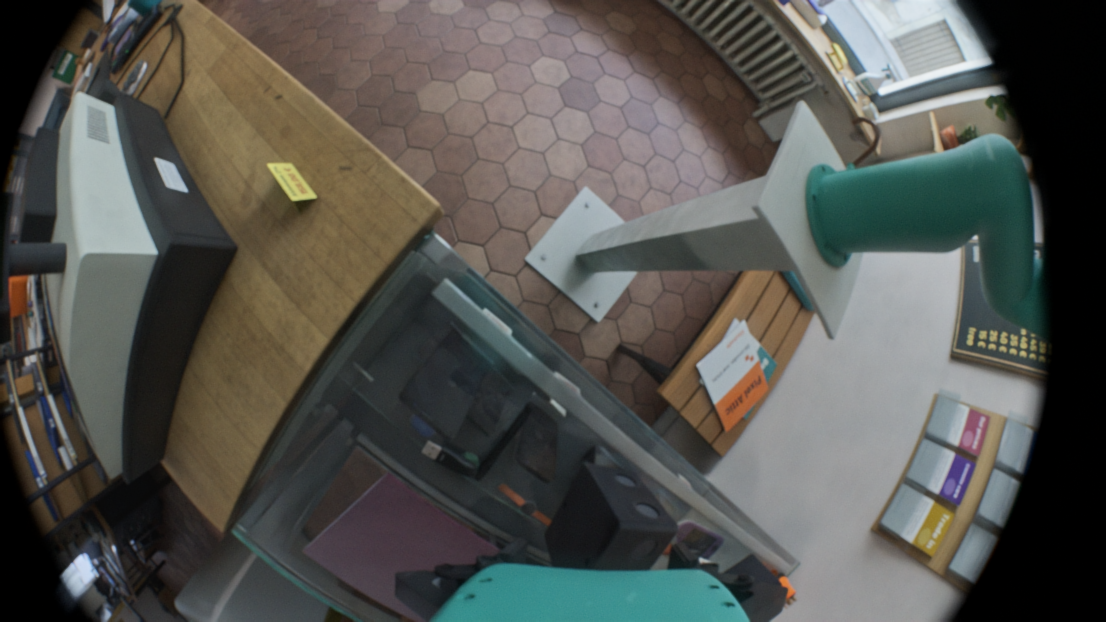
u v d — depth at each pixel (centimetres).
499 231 120.5
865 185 18.4
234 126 22.6
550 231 121.3
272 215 24.5
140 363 15.3
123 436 14.0
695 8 106.6
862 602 17.1
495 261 121.3
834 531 39.4
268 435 26.1
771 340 87.2
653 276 128.6
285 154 24.0
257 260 24.6
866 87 60.9
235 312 24.7
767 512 62.2
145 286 14.0
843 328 75.8
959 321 26.6
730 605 5.9
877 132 49.8
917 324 44.7
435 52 110.4
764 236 35.9
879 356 56.0
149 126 15.9
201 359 24.4
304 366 26.0
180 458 24.4
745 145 129.3
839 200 22.4
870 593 16.9
